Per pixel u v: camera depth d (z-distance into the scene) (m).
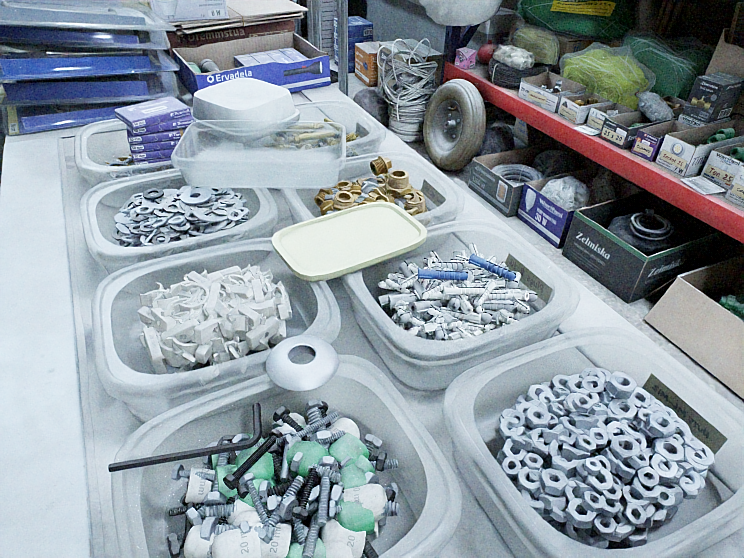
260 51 1.217
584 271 1.994
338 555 0.342
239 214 0.638
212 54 1.171
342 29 2.706
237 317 0.477
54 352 0.525
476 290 0.517
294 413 0.428
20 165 0.826
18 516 0.397
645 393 0.441
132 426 0.467
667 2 2.219
